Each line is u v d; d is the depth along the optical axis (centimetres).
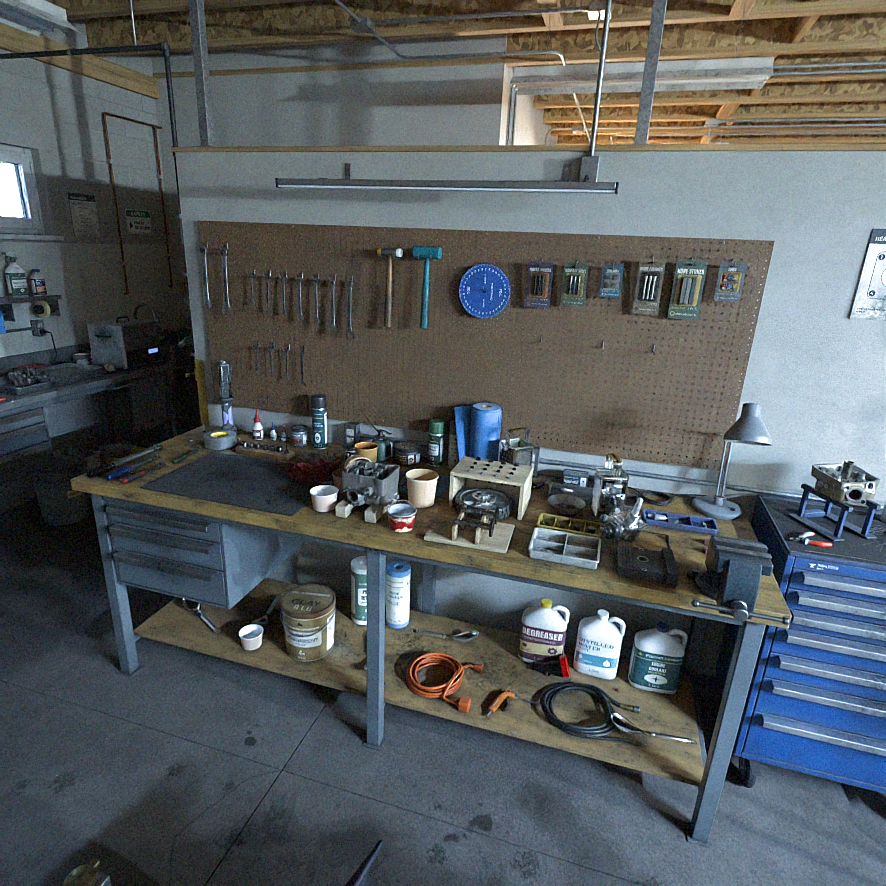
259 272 247.8
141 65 436.2
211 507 198.6
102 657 255.2
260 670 251.5
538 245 211.4
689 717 212.3
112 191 426.8
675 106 508.5
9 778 197.4
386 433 255.7
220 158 239.8
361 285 236.1
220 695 236.9
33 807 187.8
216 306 259.2
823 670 178.7
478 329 227.3
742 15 284.6
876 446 200.8
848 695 182.1
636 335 210.9
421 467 240.6
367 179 202.9
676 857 180.9
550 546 178.4
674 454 219.7
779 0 280.6
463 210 217.6
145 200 456.6
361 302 238.3
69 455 381.0
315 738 218.4
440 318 230.5
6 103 348.1
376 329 239.9
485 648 244.1
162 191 466.8
